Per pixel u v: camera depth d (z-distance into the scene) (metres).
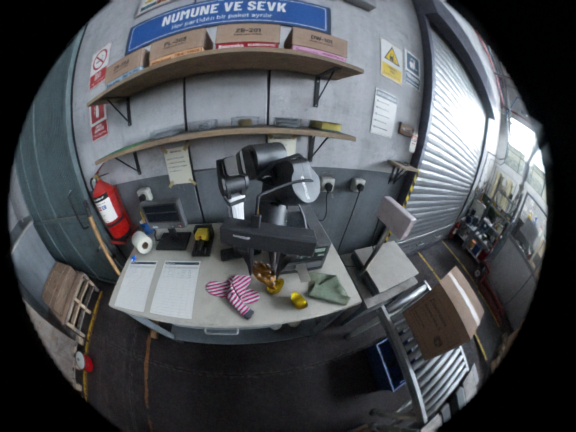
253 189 0.867
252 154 0.265
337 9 0.271
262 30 0.281
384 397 0.396
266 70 0.515
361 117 0.698
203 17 0.252
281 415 0.433
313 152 0.794
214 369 0.731
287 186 0.222
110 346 0.475
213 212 0.907
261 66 0.463
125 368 0.387
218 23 0.301
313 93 0.607
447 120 0.657
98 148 0.470
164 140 0.424
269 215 0.272
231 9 0.254
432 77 0.415
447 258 1.584
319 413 0.425
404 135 0.777
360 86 0.587
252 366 0.805
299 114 0.666
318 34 0.301
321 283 0.610
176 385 0.501
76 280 0.589
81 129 0.328
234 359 0.838
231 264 0.684
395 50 0.402
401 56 0.422
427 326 0.409
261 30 0.280
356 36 0.389
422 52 0.344
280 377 0.735
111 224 0.600
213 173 0.770
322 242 0.582
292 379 0.719
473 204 1.757
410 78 0.515
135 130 0.521
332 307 0.522
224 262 0.690
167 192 0.771
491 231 1.618
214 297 0.537
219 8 0.233
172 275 0.585
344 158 0.838
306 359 0.866
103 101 0.262
